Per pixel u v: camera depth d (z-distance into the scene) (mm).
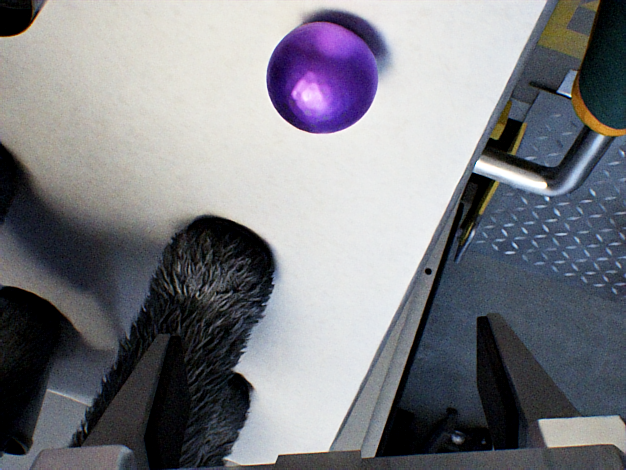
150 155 493
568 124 1544
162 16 393
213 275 502
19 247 664
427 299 1737
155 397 161
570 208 1732
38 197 584
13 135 527
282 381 708
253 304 523
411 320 1662
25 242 652
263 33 380
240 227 521
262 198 491
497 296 2107
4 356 717
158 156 491
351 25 359
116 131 485
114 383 492
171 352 174
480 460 117
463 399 2653
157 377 165
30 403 825
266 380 718
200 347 498
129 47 420
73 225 601
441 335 2365
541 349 2245
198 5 379
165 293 509
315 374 673
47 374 855
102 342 776
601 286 1914
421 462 117
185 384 181
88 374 867
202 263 505
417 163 418
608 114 412
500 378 159
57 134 509
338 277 536
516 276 2008
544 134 1585
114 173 523
